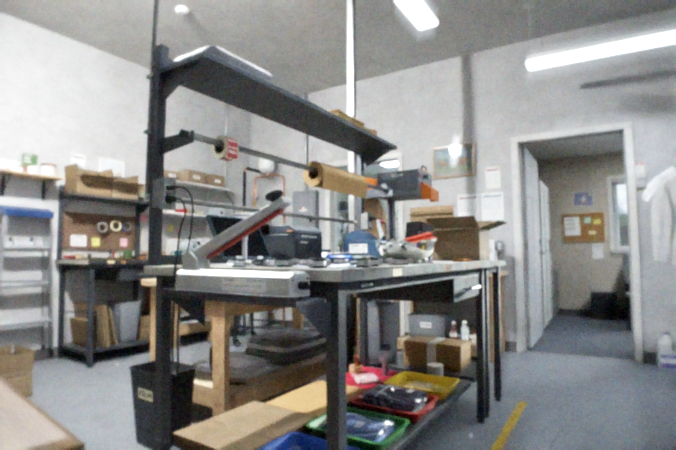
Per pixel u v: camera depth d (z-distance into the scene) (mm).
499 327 2716
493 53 4329
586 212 6368
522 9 3610
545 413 2454
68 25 3787
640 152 3592
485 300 2466
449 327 4120
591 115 3816
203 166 5394
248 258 1591
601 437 2090
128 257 4209
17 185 3616
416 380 2398
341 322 1134
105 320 3676
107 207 4314
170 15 3693
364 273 1183
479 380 2357
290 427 1640
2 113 3527
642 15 3619
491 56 4339
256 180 6009
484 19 3786
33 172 3675
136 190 4294
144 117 4708
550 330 5198
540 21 3794
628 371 3273
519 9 3611
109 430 2224
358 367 2582
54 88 3900
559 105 3968
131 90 4581
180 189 5086
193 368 2098
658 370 3263
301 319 3580
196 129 5320
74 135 4052
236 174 5874
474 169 4355
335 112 2263
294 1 3523
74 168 3820
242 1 3511
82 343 3722
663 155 3497
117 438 2126
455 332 3936
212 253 1252
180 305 1321
